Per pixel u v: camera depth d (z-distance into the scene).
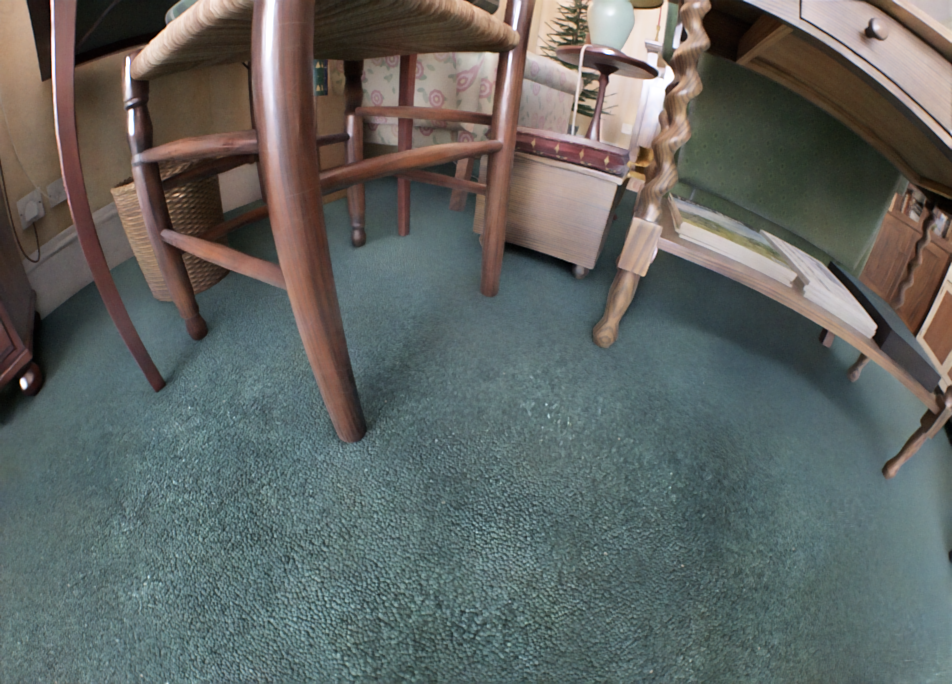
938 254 0.498
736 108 0.528
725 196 0.705
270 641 0.195
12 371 0.219
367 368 0.467
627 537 0.306
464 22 0.255
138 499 0.256
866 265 1.311
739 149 0.594
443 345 0.520
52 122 0.260
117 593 0.163
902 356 0.256
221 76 0.701
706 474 0.367
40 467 0.210
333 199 1.038
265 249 0.739
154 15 0.279
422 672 0.200
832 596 0.189
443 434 0.396
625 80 2.339
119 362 0.404
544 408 0.441
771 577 0.244
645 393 0.477
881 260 1.120
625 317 0.637
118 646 0.117
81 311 0.492
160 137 0.636
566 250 0.701
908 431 0.405
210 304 0.550
